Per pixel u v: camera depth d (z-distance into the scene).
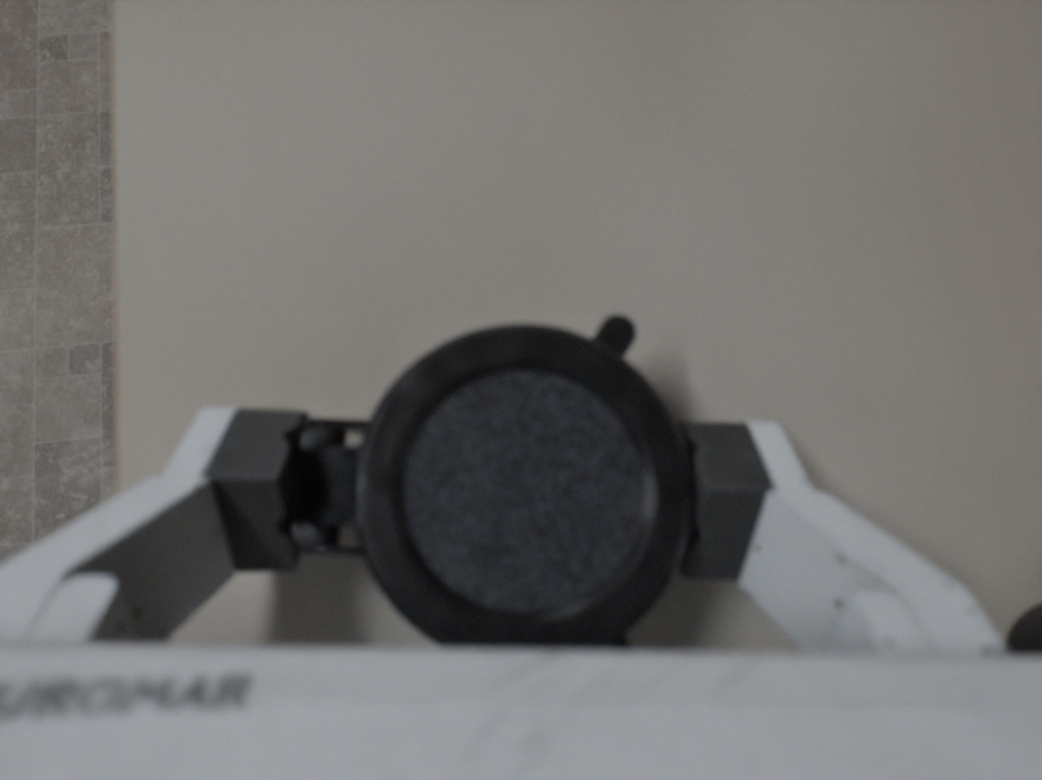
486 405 0.099
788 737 0.058
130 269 0.125
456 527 0.096
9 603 0.074
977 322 0.130
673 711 0.059
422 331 0.125
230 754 0.055
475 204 0.130
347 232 0.128
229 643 0.114
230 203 0.128
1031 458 0.126
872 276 0.131
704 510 0.098
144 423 0.120
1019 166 0.136
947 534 0.123
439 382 0.099
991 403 0.127
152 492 0.090
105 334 1.027
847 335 0.128
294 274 0.126
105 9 1.118
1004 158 0.136
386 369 0.124
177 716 0.057
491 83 0.134
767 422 0.108
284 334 0.124
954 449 0.125
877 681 0.063
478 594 0.095
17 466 0.989
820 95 0.137
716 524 0.099
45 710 0.057
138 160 0.128
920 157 0.135
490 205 0.130
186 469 0.094
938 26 0.141
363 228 0.128
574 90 0.135
